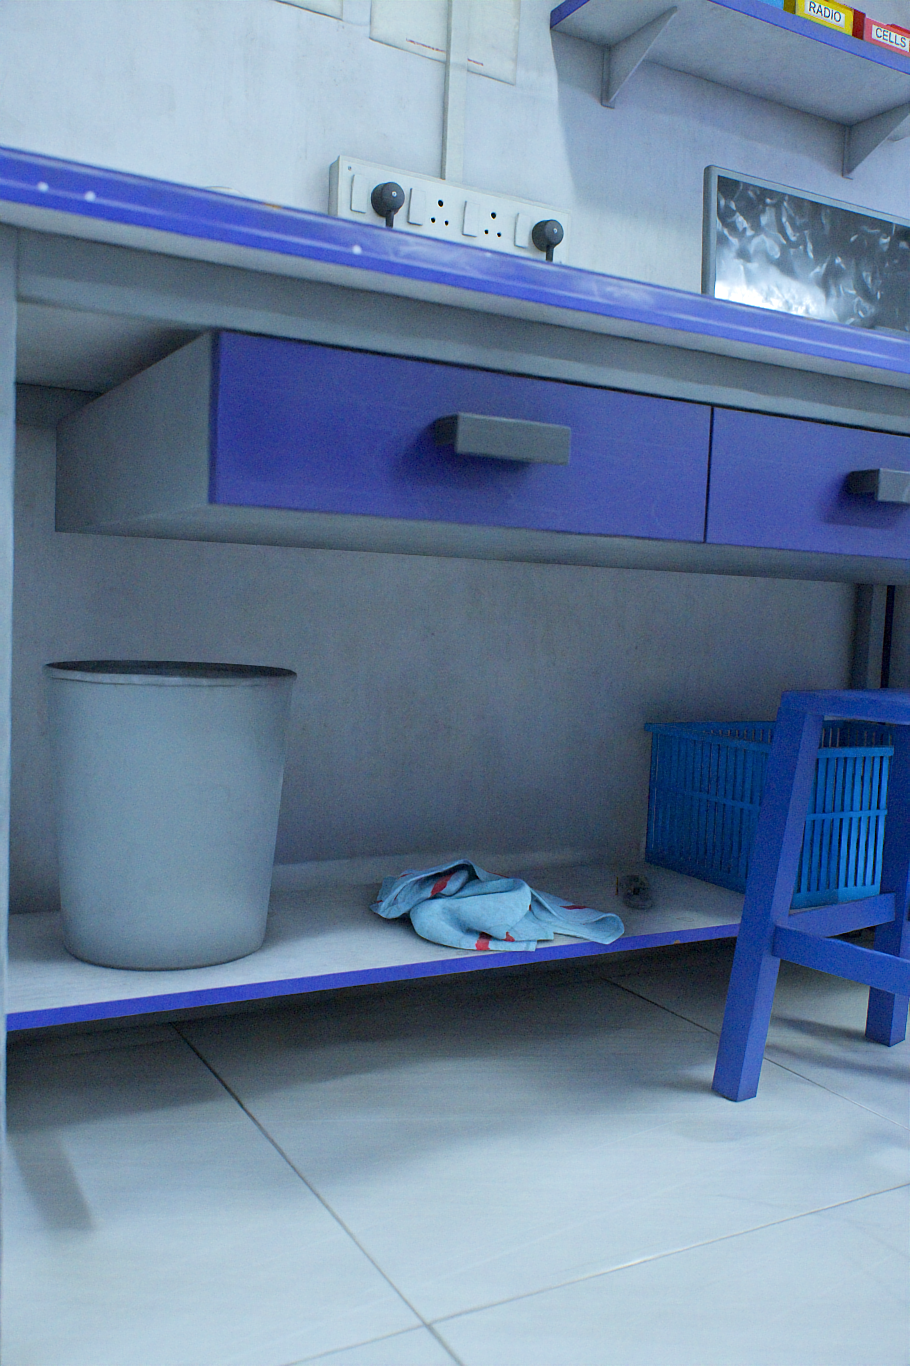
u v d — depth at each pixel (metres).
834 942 1.188
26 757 1.318
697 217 1.700
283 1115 1.178
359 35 1.431
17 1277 0.883
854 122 1.807
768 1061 1.377
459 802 1.594
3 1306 0.847
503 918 1.247
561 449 0.862
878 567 1.278
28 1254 0.914
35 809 1.327
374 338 0.822
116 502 1.011
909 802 1.388
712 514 0.980
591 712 1.686
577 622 1.661
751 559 1.219
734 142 1.721
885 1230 1.004
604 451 0.922
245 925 1.154
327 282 0.802
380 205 1.412
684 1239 0.976
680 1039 1.437
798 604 1.861
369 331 0.819
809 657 1.883
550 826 1.669
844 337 0.975
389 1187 1.042
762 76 1.666
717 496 0.981
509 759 1.626
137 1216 0.977
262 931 1.193
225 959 1.139
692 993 1.613
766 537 1.010
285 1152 1.100
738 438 0.986
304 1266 0.914
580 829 1.695
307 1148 1.110
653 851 1.677
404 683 1.538
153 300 0.747
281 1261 0.919
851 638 1.924
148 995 1.043
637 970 1.706
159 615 1.376
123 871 1.094
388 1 1.444
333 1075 1.283
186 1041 1.368
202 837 1.101
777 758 1.237
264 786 1.147
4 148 0.657
